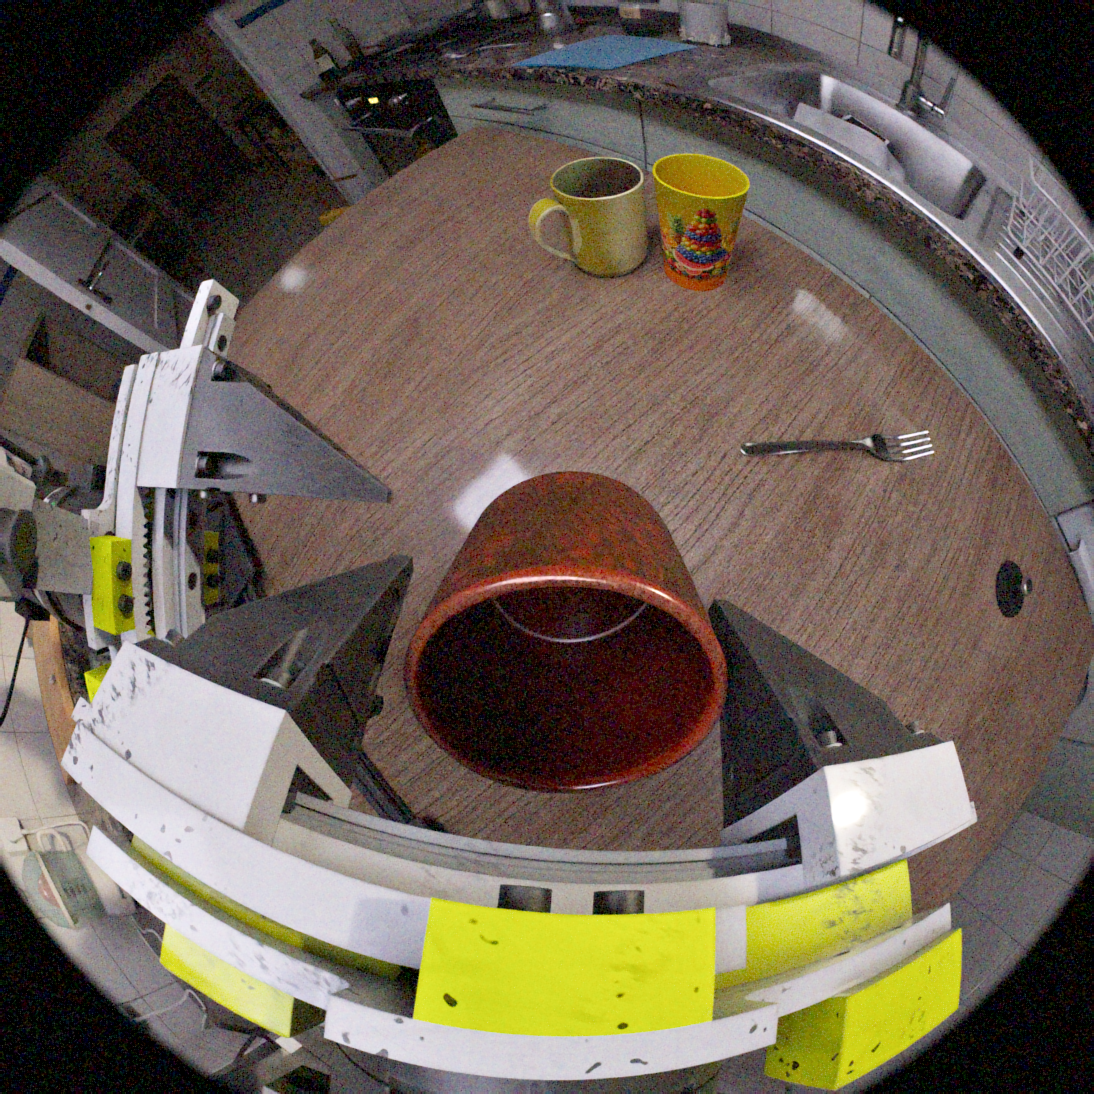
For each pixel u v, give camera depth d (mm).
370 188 1439
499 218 427
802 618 292
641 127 412
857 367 313
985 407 313
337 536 384
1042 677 206
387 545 370
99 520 80
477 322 396
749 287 347
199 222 2614
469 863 53
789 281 340
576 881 52
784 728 70
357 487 115
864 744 60
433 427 382
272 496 413
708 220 259
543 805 305
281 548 398
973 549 260
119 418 84
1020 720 208
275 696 56
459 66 424
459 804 317
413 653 93
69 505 84
